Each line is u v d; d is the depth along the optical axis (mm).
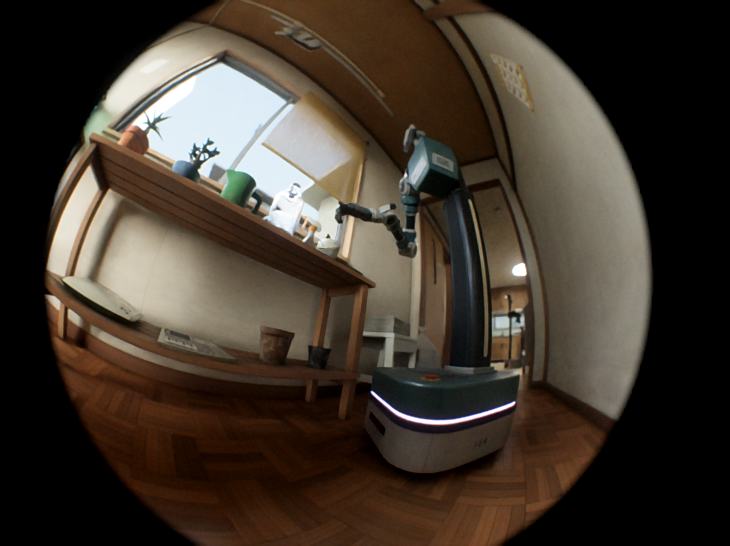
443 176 642
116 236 301
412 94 1196
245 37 510
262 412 529
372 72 1045
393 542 69
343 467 300
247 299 723
